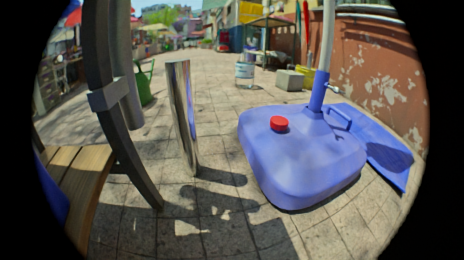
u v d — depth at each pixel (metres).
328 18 0.230
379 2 0.351
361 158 0.285
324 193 0.248
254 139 0.382
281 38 2.066
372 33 0.590
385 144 0.452
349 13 0.669
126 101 0.200
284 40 1.998
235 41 4.818
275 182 0.268
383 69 0.604
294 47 1.716
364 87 0.854
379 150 0.418
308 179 0.247
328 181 0.245
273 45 2.370
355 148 0.298
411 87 0.358
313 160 0.274
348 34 0.862
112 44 0.145
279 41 2.147
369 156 0.377
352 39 0.838
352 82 0.987
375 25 0.520
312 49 1.450
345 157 0.276
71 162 0.136
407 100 0.417
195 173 0.369
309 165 0.264
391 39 0.420
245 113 0.501
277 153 0.310
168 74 0.231
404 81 0.417
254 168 0.353
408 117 0.420
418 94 0.298
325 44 0.271
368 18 0.556
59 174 0.100
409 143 0.405
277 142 0.334
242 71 1.002
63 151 0.146
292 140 0.335
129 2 0.128
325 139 0.332
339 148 0.302
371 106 0.804
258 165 0.332
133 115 0.218
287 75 1.012
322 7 0.996
